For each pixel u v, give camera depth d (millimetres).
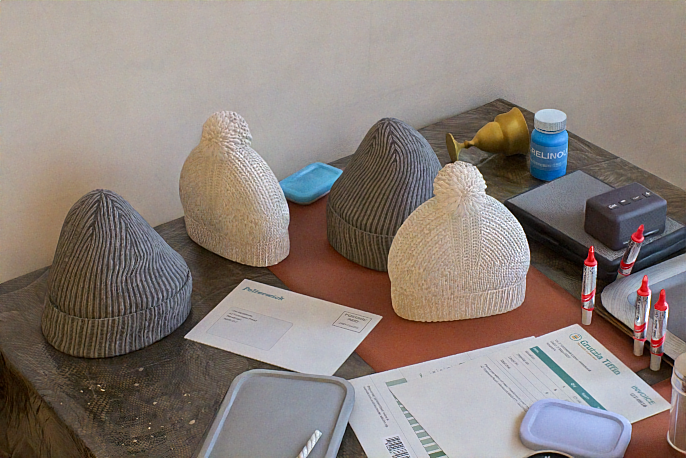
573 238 2008
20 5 1942
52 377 1815
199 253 2076
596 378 1772
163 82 2126
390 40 2335
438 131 2395
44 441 1834
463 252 1842
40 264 2147
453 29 2402
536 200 2107
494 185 2224
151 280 1847
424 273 1852
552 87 2599
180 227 2145
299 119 2302
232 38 2160
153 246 1855
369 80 2348
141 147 2155
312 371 1808
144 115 2133
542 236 2042
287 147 2314
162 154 2182
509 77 2526
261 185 1979
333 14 2247
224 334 1889
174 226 2148
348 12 2262
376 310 1927
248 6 2151
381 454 1661
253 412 1707
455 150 2259
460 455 1652
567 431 1669
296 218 2154
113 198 1831
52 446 1805
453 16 2389
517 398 1742
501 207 1856
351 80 2327
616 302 1887
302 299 1955
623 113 2741
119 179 2159
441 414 1720
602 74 2659
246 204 1982
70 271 1824
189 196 2053
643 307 1770
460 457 1649
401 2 2313
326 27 2250
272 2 2172
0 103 1991
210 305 1954
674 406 1608
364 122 2383
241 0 2139
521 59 2523
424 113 2450
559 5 2517
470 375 1787
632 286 1919
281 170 2328
